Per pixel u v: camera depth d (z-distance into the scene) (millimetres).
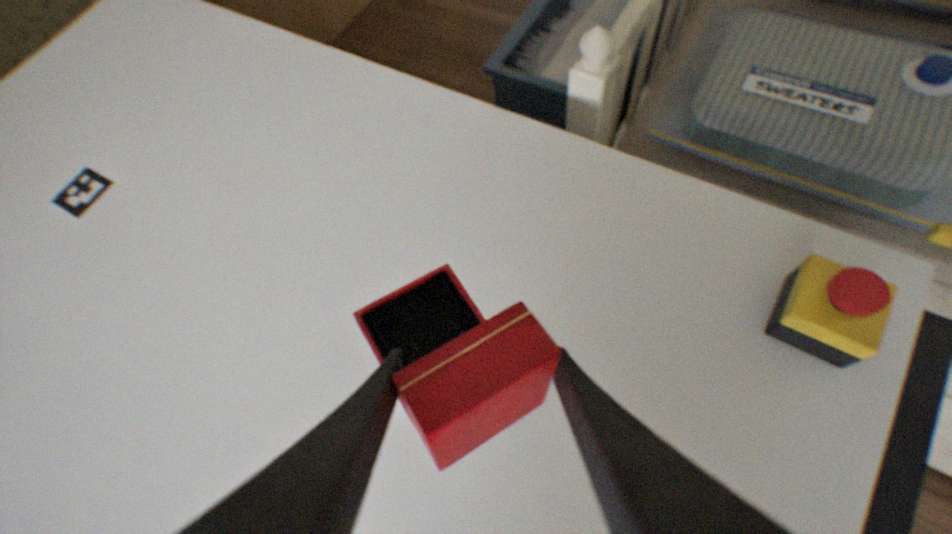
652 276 489
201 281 567
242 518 82
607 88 605
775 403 422
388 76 674
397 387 149
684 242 501
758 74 681
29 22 1171
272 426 477
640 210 525
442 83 1676
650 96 829
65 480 484
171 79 741
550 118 1165
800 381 427
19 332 572
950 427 809
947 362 419
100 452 491
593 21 1135
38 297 591
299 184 611
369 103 656
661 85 832
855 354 396
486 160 585
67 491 478
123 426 500
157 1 842
